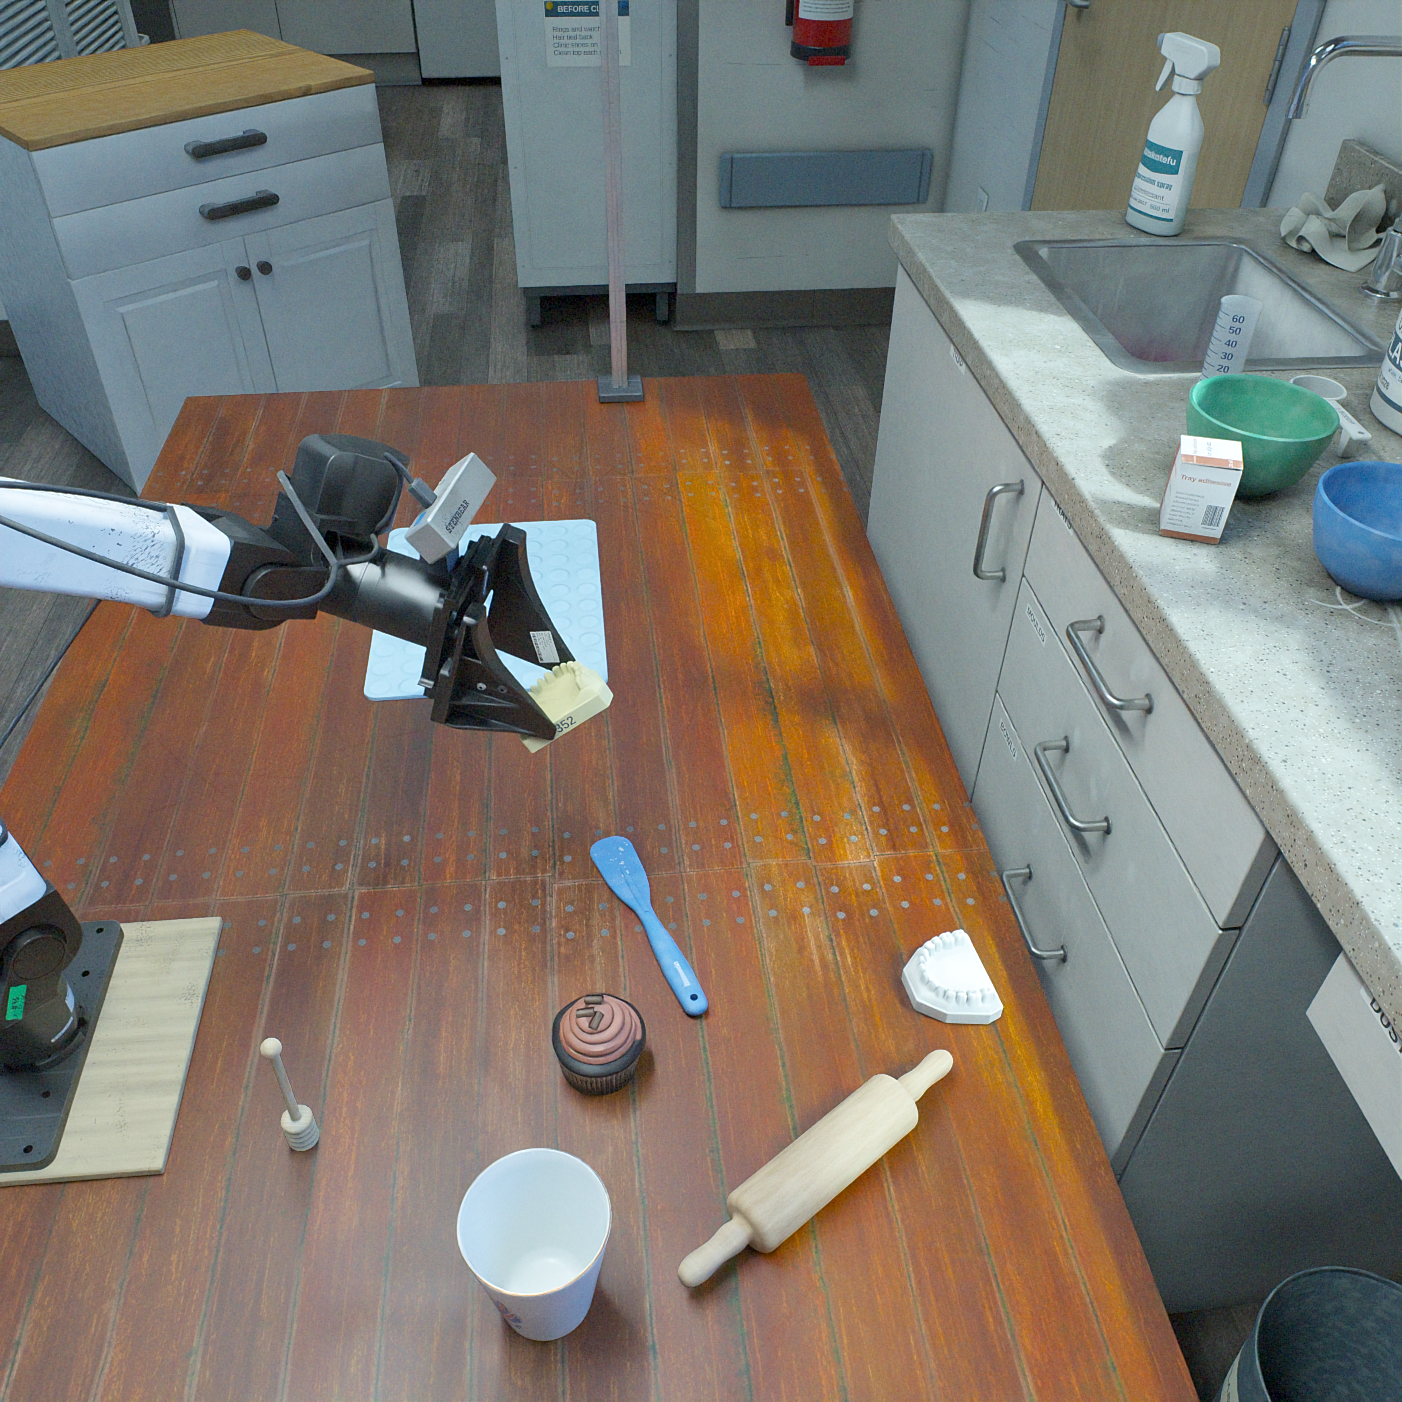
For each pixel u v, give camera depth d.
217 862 0.982
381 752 1.085
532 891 0.964
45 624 2.387
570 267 3.368
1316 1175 1.203
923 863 0.992
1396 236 1.363
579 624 1.227
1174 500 0.979
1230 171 1.895
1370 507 0.971
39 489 0.624
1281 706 0.838
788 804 1.042
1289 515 1.031
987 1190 0.777
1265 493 1.043
